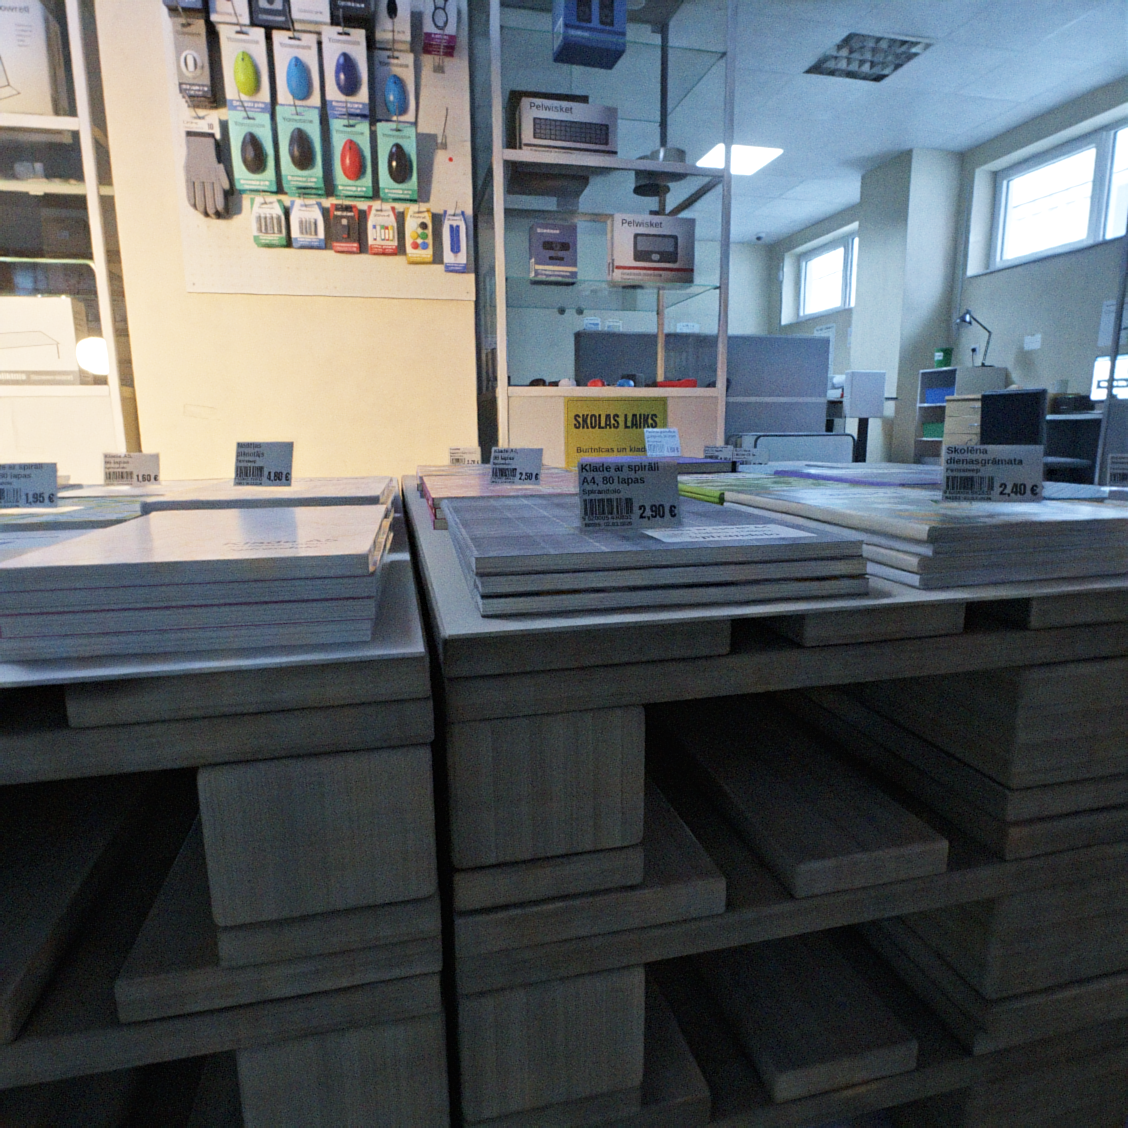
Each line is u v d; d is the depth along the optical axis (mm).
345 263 2060
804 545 380
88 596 299
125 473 802
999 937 445
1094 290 5015
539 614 355
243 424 2092
